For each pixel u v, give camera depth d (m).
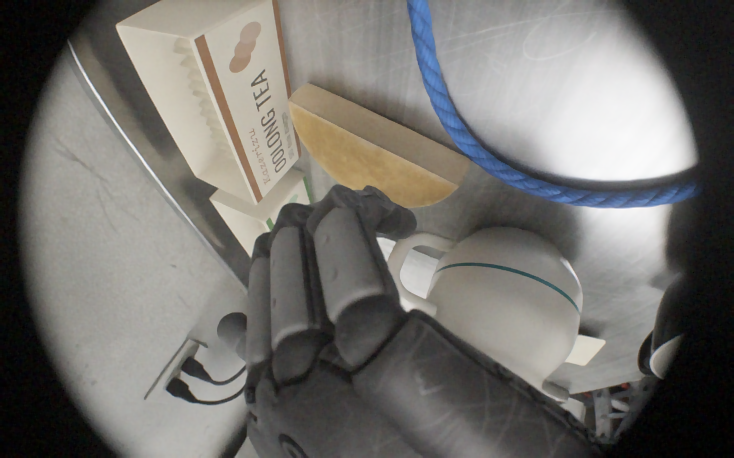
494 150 0.196
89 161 0.232
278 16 0.188
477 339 0.194
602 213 0.190
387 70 0.189
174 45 0.202
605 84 0.134
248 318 0.075
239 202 0.303
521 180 0.193
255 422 0.061
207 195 0.339
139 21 0.156
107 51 0.183
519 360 0.182
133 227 0.299
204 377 0.445
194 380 0.513
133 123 0.227
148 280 0.342
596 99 0.141
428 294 0.246
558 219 0.213
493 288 0.198
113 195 0.265
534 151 0.183
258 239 0.092
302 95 0.217
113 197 0.266
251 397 0.058
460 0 0.138
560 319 0.186
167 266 0.364
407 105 0.202
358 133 0.206
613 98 0.136
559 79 0.144
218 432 0.691
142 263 0.326
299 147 0.289
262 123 0.224
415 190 0.219
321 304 0.060
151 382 0.405
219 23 0.152
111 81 0.196
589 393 2.435
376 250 0.057
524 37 0.137
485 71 0.160
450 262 0.238
